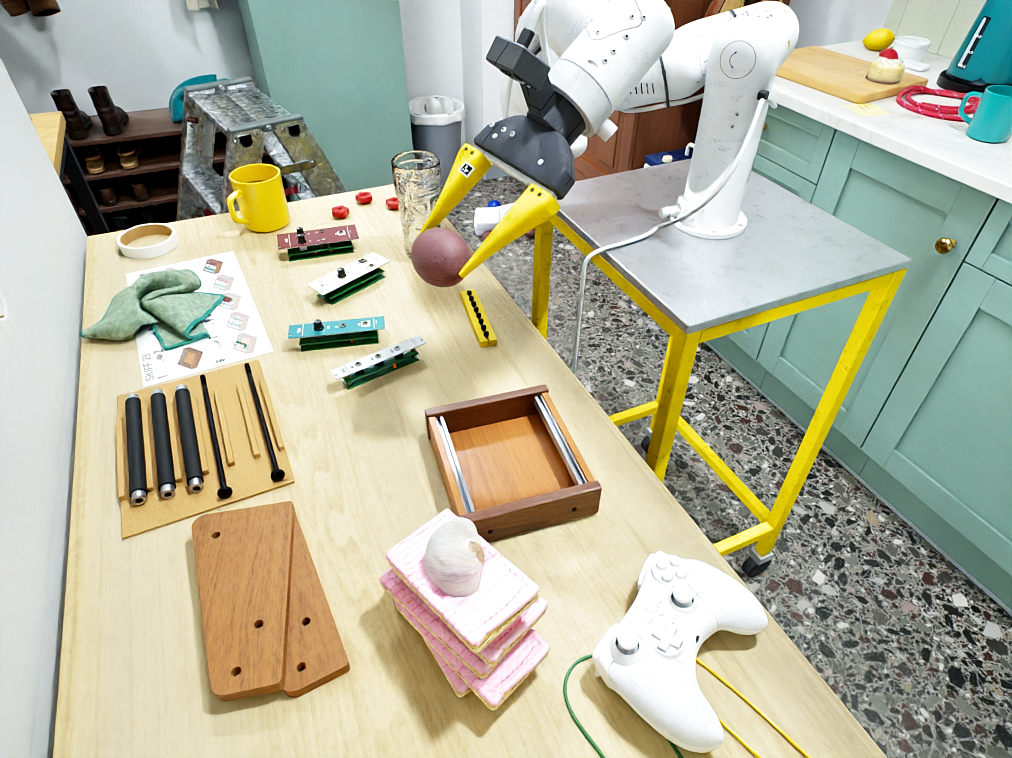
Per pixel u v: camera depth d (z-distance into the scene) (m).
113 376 0.835
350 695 0.537
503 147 0.657
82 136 2.462
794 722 0.526
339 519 0.669
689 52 0.944
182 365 0.852
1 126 0.888
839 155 1.534
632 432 1.959
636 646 0.523
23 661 0.532
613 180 1.222
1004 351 1.323
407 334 0.910
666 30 0.630
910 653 1.454
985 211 1.277
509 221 0.621
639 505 0.688
